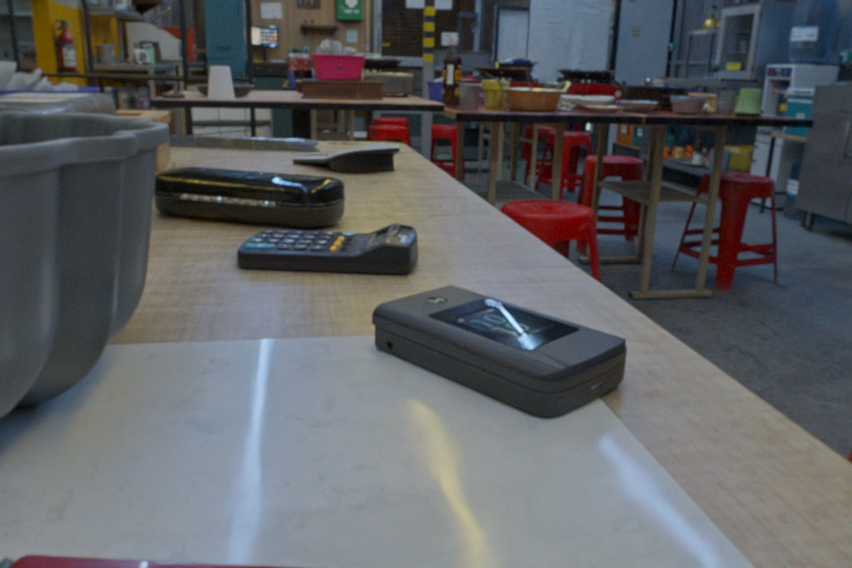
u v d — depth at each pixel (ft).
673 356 1.062
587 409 0.879
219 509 0.661
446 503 0.681
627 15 21.938
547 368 0.841
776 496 0.712
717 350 7.803
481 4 26.298
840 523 0.671
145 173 0.857
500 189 9.735
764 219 15.148
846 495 0.716
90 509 0.655
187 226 1.816
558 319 1.003
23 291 0.662
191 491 0.688
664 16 22.161
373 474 0.726
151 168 0.875
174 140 3.518
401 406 0.874
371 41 26.011
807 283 10.469
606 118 7.880
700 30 19.235
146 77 11.299
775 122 8.246
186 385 0.914
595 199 10.900
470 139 20.316
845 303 9.575
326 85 8.225
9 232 0.629
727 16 17.350
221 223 1.861
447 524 0.649
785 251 12.381
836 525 0.667
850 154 12.601
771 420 0.871
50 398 0.824
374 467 0.739
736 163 17.669
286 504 0.672
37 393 0.799
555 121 7.790
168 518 0.646
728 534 0.651
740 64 17.319
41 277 0.684
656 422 0.859
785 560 0.617
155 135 0.841
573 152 17.370
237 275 1.408
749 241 13.061
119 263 0.847
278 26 25.081
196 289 1.314
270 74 23.865
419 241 1.725
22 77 2.958
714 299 9.591
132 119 1.040
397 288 1.353
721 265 9.993
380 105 7.705
